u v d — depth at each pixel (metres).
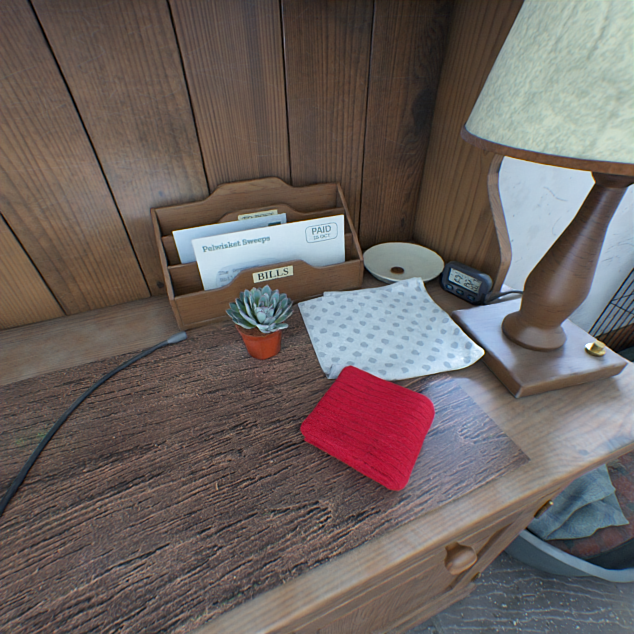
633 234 1.063
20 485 0.305
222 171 0.474
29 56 0.345
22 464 0.321
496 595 0.914
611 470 1.086
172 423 0.352
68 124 0.384
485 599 0.907
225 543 0.263
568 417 0.348
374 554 0.257
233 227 0.474
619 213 0.967
